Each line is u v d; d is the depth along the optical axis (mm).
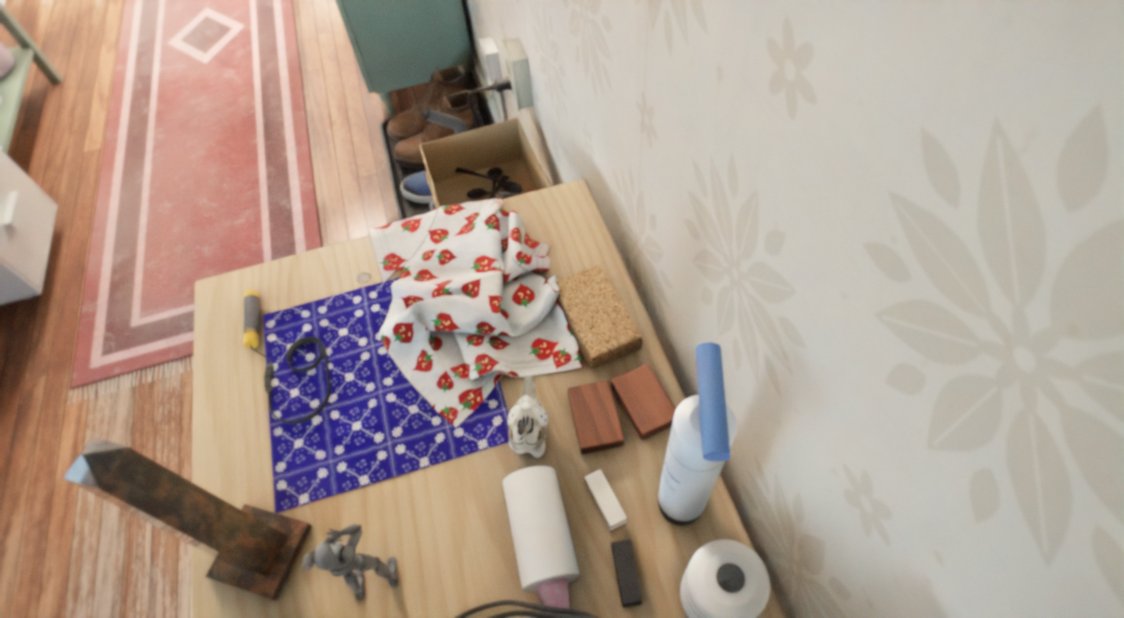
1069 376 242
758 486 619
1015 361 266
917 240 304
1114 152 203
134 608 1332
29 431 1570
